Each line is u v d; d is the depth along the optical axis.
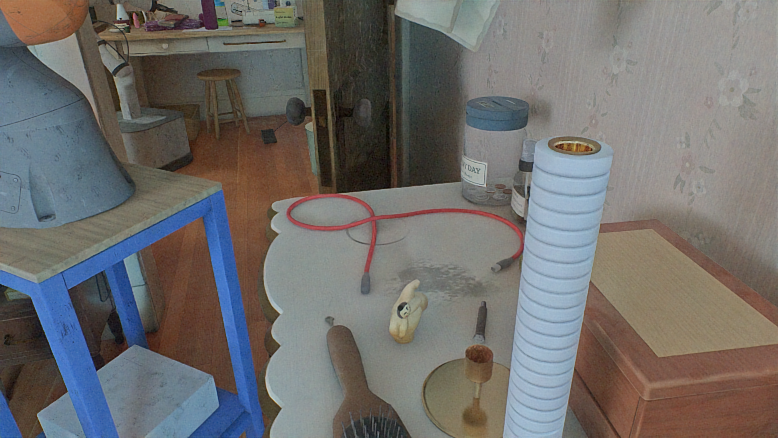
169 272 2.131
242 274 2.107
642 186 0.652
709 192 0.554
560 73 0.798
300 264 0.685
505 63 0.971
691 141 0.569
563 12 0.771
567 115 0.793
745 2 0.488
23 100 0.832
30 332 1.405
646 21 0.612
